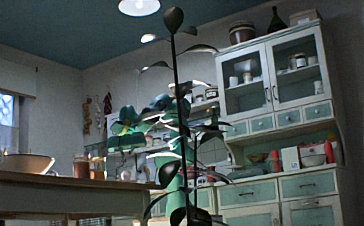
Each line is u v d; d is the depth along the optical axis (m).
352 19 3.461
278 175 3.067
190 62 4.317
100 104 4.930
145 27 4.223
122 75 4.809
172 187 2.527
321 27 3.300
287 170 3.139
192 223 1.716
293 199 2.994
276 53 3.794
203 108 4.082
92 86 5.054
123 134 2.329
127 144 2.256
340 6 3.537
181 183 2.532
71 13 3.831
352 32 3.446
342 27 3.501
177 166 1.948
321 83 3.308
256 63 3.890
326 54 3.245
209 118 4.079
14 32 4.063
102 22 4.049
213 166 3.725
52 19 3.900
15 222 4.034
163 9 3.909
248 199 3.184
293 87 3.654
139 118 1.879
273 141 3.678
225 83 3.802
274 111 3.382
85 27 4.113
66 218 2.439
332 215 2.828
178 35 4.436
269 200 3.093
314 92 3.542
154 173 4.333
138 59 4.714
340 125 3.162
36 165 1.680
